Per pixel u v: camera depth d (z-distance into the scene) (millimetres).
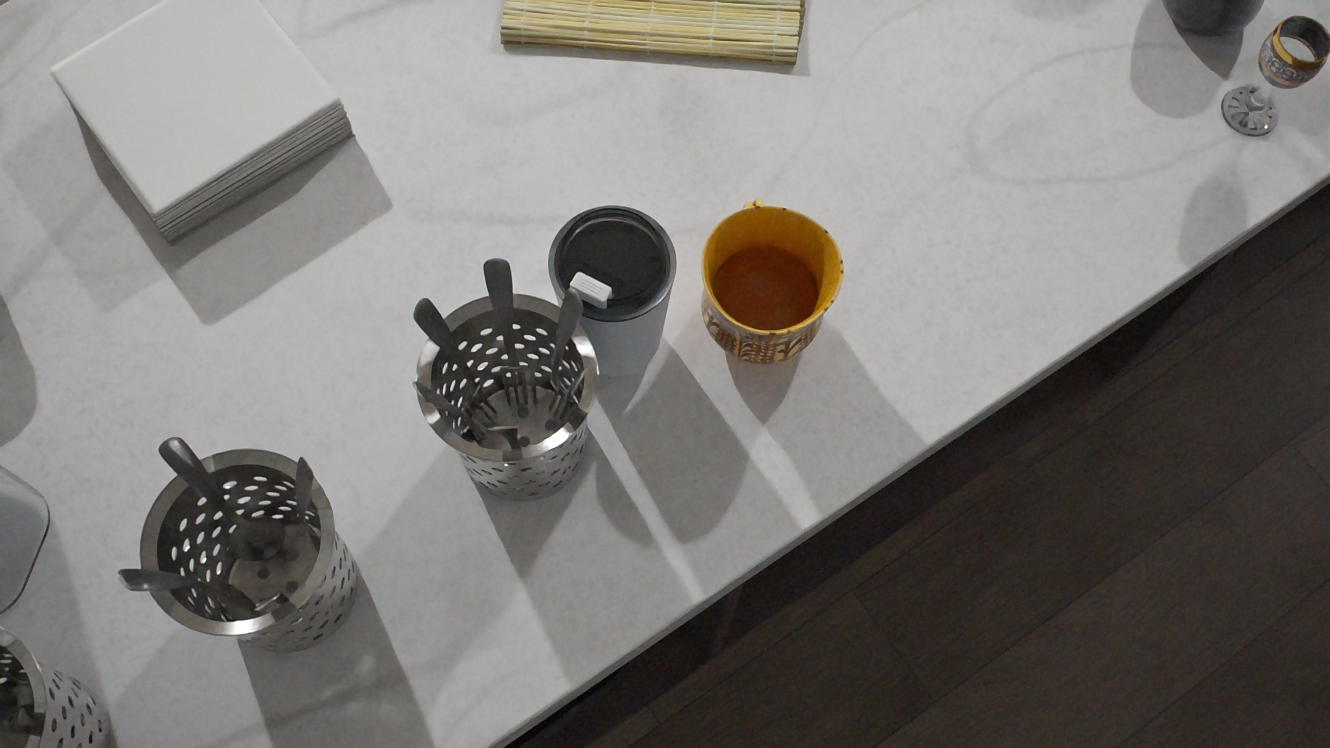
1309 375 1933
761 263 1000
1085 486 1865
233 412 971
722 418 977
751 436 973
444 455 963
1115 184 1054
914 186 1050
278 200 1033
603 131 1062
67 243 1016
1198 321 1822
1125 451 1885
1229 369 1933
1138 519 1850
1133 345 1692
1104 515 1851
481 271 1016
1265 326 1959
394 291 1008
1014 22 1107
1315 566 1831
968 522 1843
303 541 936
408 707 899
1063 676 1771
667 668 1639
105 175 1038
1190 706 1760
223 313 998
